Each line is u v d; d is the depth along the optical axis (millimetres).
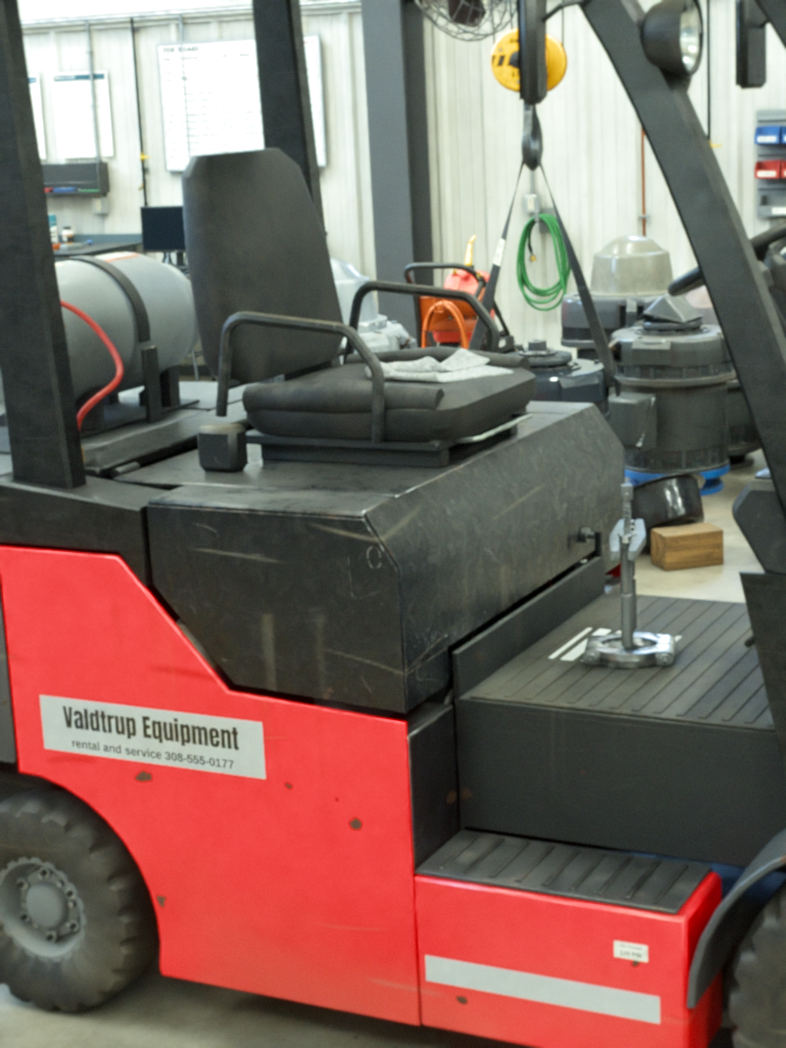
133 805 3601
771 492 2998
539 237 11555
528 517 3751
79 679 3591
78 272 4039
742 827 3266
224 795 3498
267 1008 3830
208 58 12106
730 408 8729
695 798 3294
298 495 3412
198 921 3593
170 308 4218
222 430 3630
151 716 3532
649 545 7267
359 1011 3470
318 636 3343
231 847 3518
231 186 3744
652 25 2810
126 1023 3796
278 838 3464
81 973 3767
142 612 3487
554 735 3391
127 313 4071
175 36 12186
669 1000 3173
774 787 3223
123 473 3682
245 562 3377
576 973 3243
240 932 3554
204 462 3658
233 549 3383
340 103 11875
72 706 3613
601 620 3899
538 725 3401
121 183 12605
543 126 11405
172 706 3505
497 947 3304
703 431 8241
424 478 3509
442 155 11674
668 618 3884
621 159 11268
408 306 11624
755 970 3079
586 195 11381
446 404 3542
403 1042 3667
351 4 11846
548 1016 3288
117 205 12655
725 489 8431
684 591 6790
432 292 4018
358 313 4113
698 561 7100
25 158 3428
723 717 3269
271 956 3533
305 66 4338
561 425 4039
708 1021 3282
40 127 12723
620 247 9336
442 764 3440
